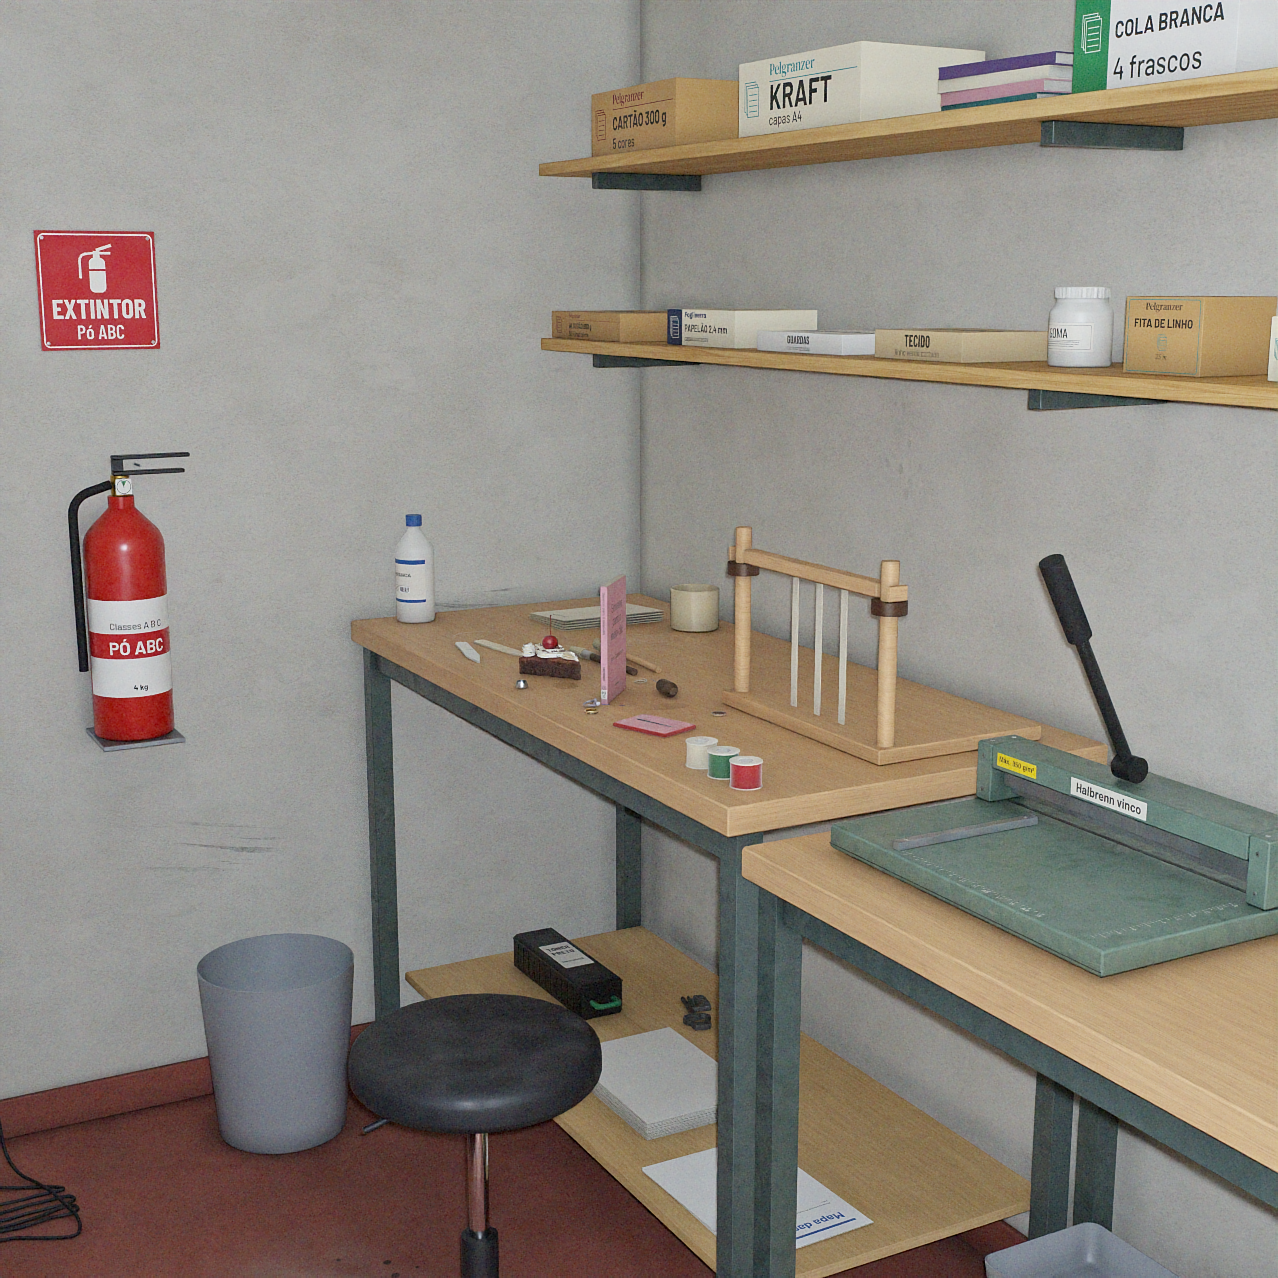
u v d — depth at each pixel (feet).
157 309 9.998
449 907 11.610
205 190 10.017
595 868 12.105
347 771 11.083
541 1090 7.067
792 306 9.937
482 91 10.708
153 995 10.730
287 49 10.098
